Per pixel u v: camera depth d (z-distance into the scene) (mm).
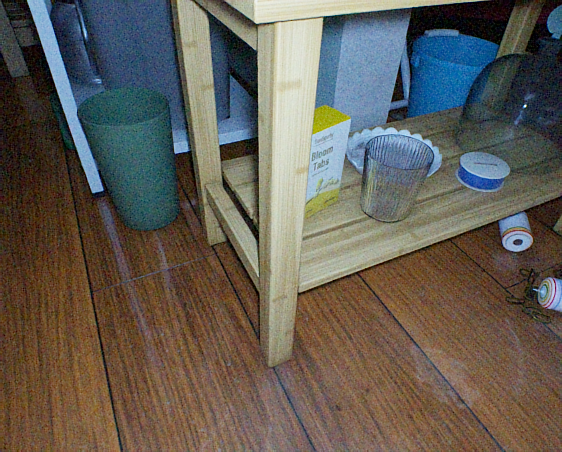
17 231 727
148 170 653
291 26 263
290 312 482
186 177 868
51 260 679
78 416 494
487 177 595
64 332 579
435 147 660
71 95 669
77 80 981
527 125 1100
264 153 340
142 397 515
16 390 514
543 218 809
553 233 776
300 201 370
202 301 627
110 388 522
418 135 686
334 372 549
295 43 272
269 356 529
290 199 362
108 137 598
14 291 629
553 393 537
